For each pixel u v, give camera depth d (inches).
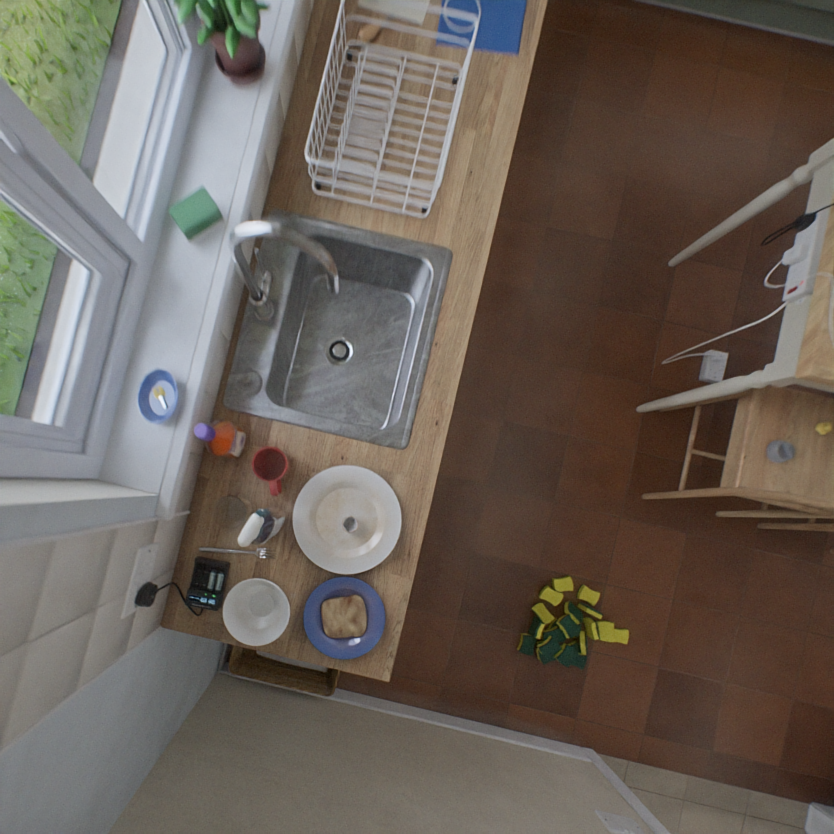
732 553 74.35
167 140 30.91
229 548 38.75
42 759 24.96
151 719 42.82
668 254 75.80
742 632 73.98
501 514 74.53
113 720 33.68
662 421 74.96
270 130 36.63
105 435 31.65
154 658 39.56
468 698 73.68
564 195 76.04
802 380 48.56
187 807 42.90
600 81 76.60
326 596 38.12
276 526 34.06
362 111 39.84
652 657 73.86
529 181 76.12
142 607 33.56
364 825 45.92
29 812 24.92
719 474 74.71
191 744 52.08
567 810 56.39
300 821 44.46
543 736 73.51
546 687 73.73
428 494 38.88
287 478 38.92
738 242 75.82
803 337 47.10
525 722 73.57
